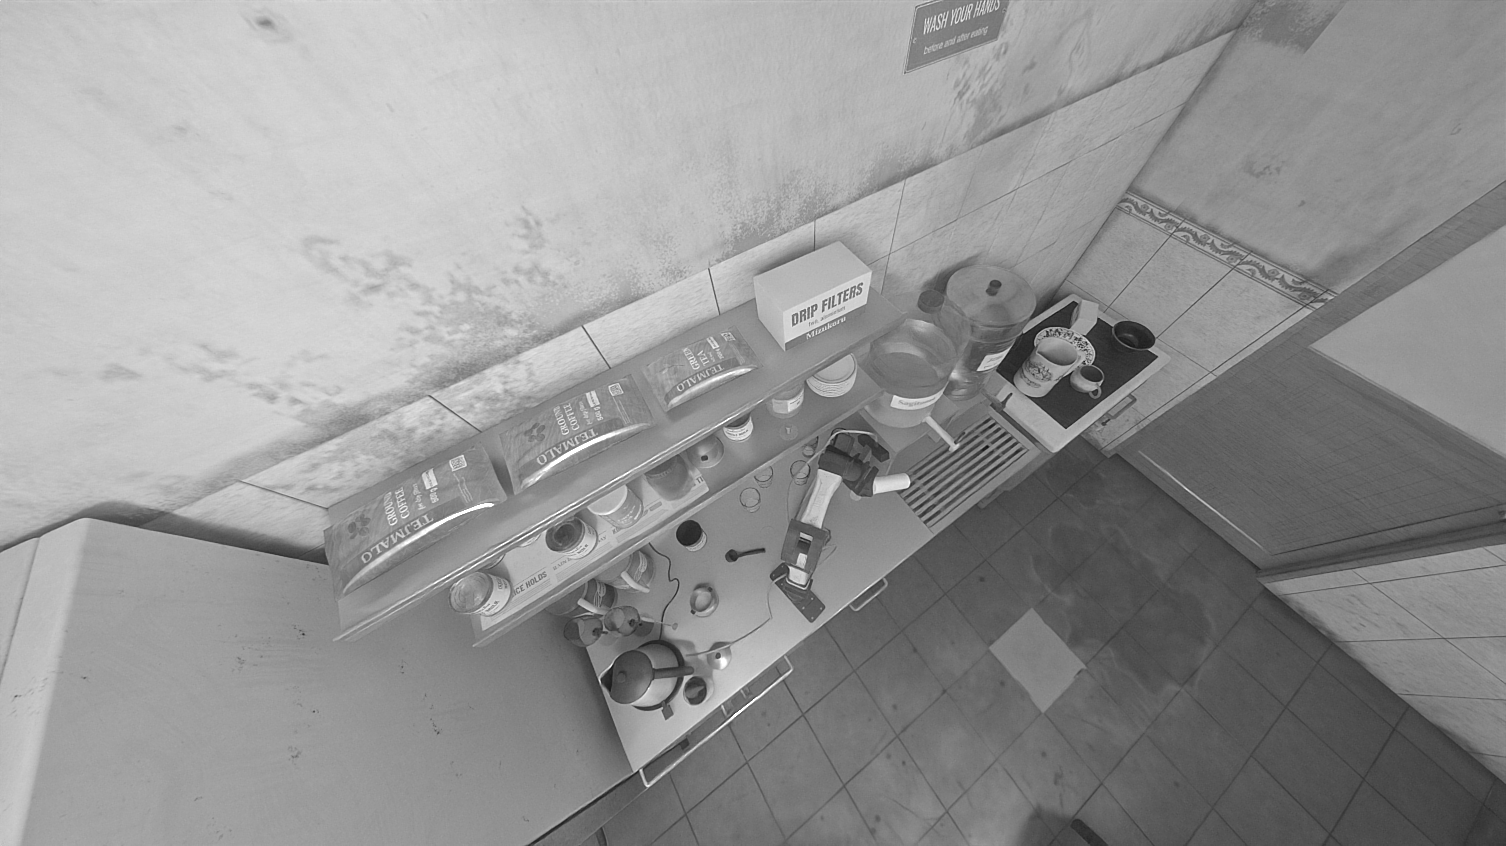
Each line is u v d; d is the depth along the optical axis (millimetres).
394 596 606
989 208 1212
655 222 656
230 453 547
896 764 1784
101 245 372
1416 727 1801
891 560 1397
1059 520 2305
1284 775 1732
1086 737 1813
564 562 896
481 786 744
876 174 856
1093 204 1647
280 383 523
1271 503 1954
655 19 480
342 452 631
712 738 1846
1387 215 1245
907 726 1852
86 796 371
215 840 426
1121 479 2419
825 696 1916
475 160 478
